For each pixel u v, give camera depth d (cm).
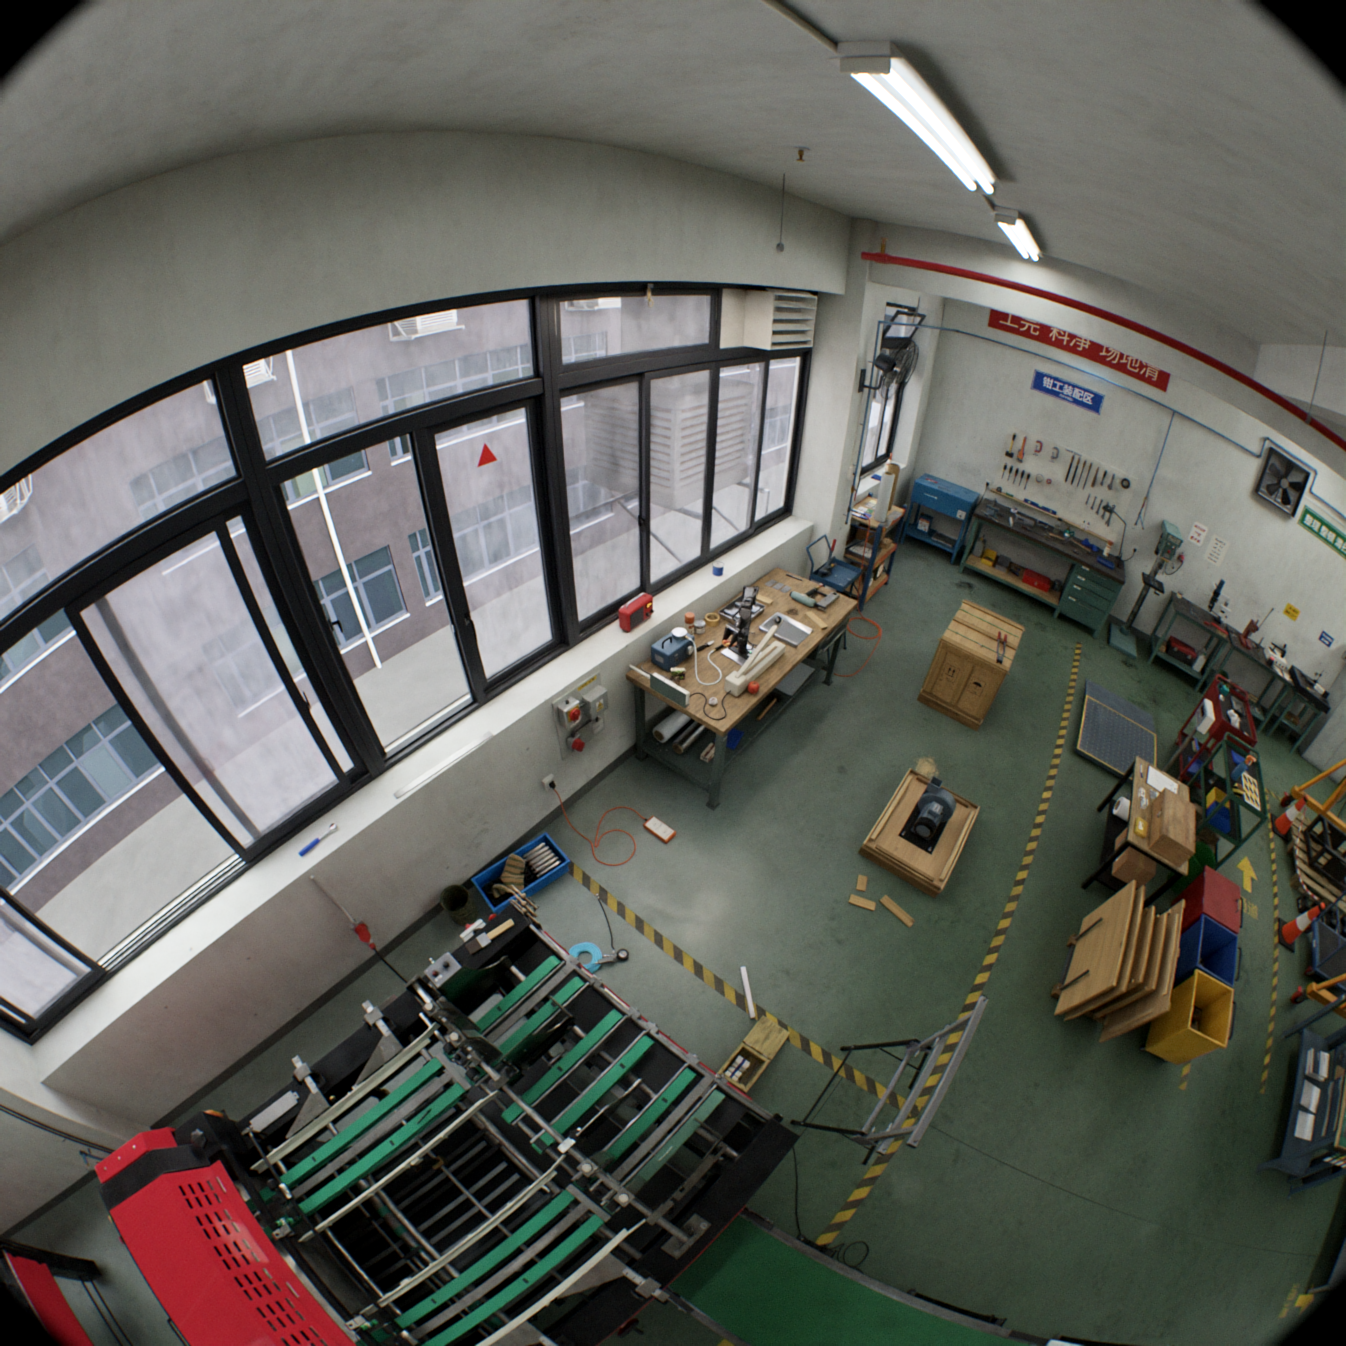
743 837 345.6
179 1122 157.1
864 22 43.6
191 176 60.5
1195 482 400.6
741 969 275.9
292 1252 72.5
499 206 139.2
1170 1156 141.7
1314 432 148.7
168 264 72.7
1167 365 213.0
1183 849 232.1
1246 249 61.7
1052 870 313.7
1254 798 247.3
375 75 55.6
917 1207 167.4
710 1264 138.5
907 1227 159.6
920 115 78.3
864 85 68.4
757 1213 158.7
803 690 452.4
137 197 51.6
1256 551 372.2
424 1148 117.9
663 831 344.3
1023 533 532.8
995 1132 191.0
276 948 202.3
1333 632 314.4
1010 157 94.0
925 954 278.8
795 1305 111.0
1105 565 490.3
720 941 291.5
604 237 177.8
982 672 388.6
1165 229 89.4
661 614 354.6
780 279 273.4
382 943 264.9
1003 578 582.8
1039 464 533.0
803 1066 234.6
